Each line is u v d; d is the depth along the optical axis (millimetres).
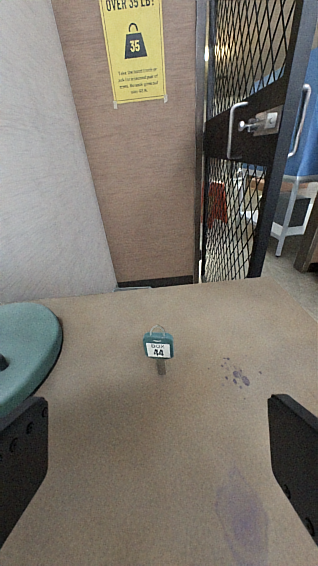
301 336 217
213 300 281
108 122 1189
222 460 138
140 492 129
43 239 676
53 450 152
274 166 499
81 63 1048
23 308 265
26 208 600
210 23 953
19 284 536
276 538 108
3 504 56
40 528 119
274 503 119
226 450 143
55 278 730
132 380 194
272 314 248
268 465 134
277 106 461
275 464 73
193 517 118
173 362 206
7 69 569
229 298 281
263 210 563
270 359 198
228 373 190
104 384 193
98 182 1364
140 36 1001
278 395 75
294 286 1680
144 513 121
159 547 110
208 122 1123
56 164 830
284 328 228
